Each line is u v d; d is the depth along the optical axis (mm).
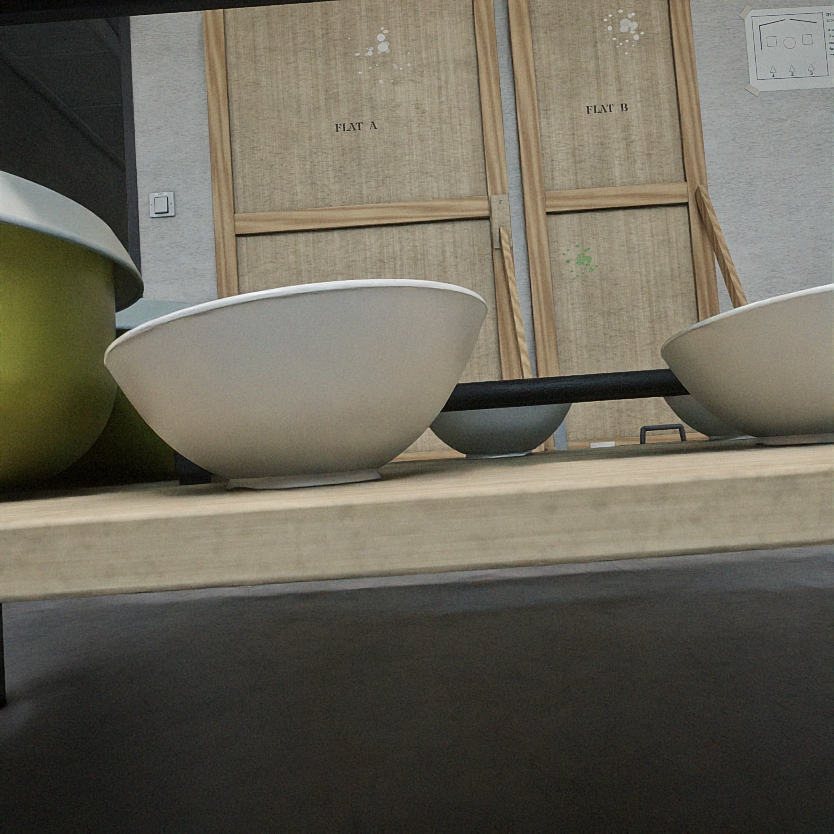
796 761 483
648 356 2379
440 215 2391
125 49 2511
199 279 2472
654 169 2413
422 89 2435
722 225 2467
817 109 2486
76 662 870
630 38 2439
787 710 571
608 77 2432
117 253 319
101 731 631
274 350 198
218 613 1101
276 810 467
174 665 828
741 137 2483
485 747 542
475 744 549
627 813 432
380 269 2403
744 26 2504
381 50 2443
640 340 2382
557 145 2421
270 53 2447
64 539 156
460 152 2422
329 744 569
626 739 539
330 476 234
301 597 1183
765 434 312
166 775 532
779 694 607
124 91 2503
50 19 748
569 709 607
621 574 1187
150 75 2514
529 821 431
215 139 2412
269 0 743
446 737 566
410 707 639
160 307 495
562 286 2394
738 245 2462
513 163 2485
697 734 538
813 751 496
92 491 369
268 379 202
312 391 206
